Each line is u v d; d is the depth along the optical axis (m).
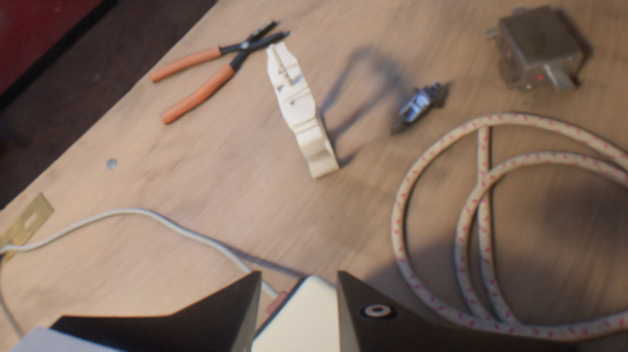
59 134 1.854
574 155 0.127
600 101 0.135
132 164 0.346
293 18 0.374
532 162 0.143
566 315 0.087
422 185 0.186
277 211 0.235
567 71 0.155
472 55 0.222
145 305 0.226
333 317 0.106
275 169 0.262
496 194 0.150
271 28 0.382
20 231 0.344
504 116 0.169
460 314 0.115
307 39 0.342
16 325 0.254
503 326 0.097
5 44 2.291
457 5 0.260
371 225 0.188
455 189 0.170
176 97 0.385
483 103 0.193
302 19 0.365
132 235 0.282
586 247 0.099
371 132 0.237
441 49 0.244
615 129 0.120
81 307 0.246
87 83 2.074
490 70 0.204
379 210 0.192
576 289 0.091
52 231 0.327
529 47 0.172
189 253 0.244
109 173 0.352
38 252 0.313
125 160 0.355
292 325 0.112
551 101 0.159
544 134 0.151
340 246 0.190
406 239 0.168
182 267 0.238
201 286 0.219
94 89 1.994
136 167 0.340
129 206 0.308
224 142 0.309
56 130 1.893
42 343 0.051
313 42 0.335
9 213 0.376
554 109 0.155
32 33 2.365
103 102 1.866
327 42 0.324
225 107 0.339
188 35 0.454
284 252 0.208
